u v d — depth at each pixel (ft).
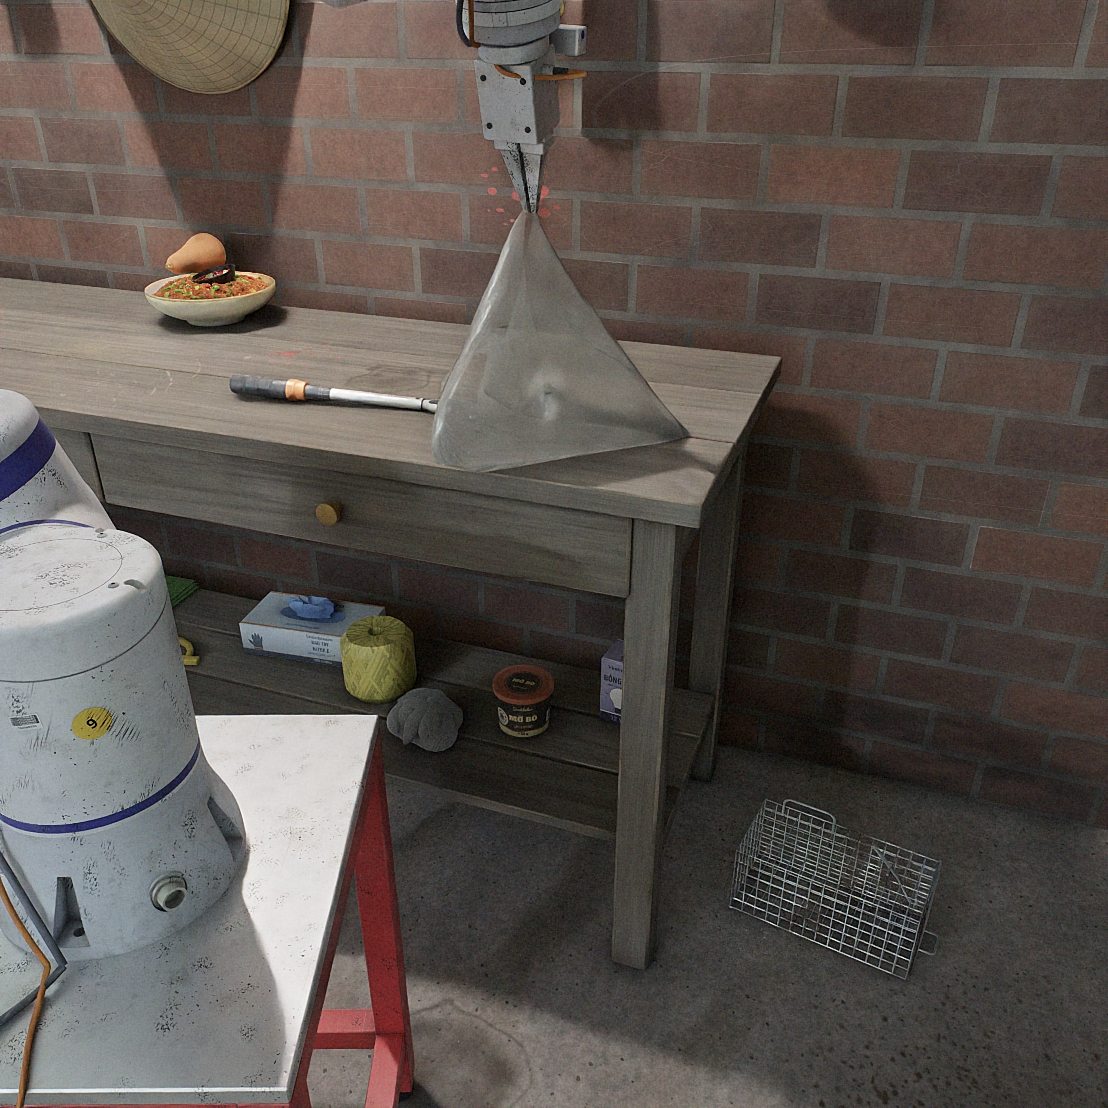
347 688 5.568
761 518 5.487
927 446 4.997
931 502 5.118
